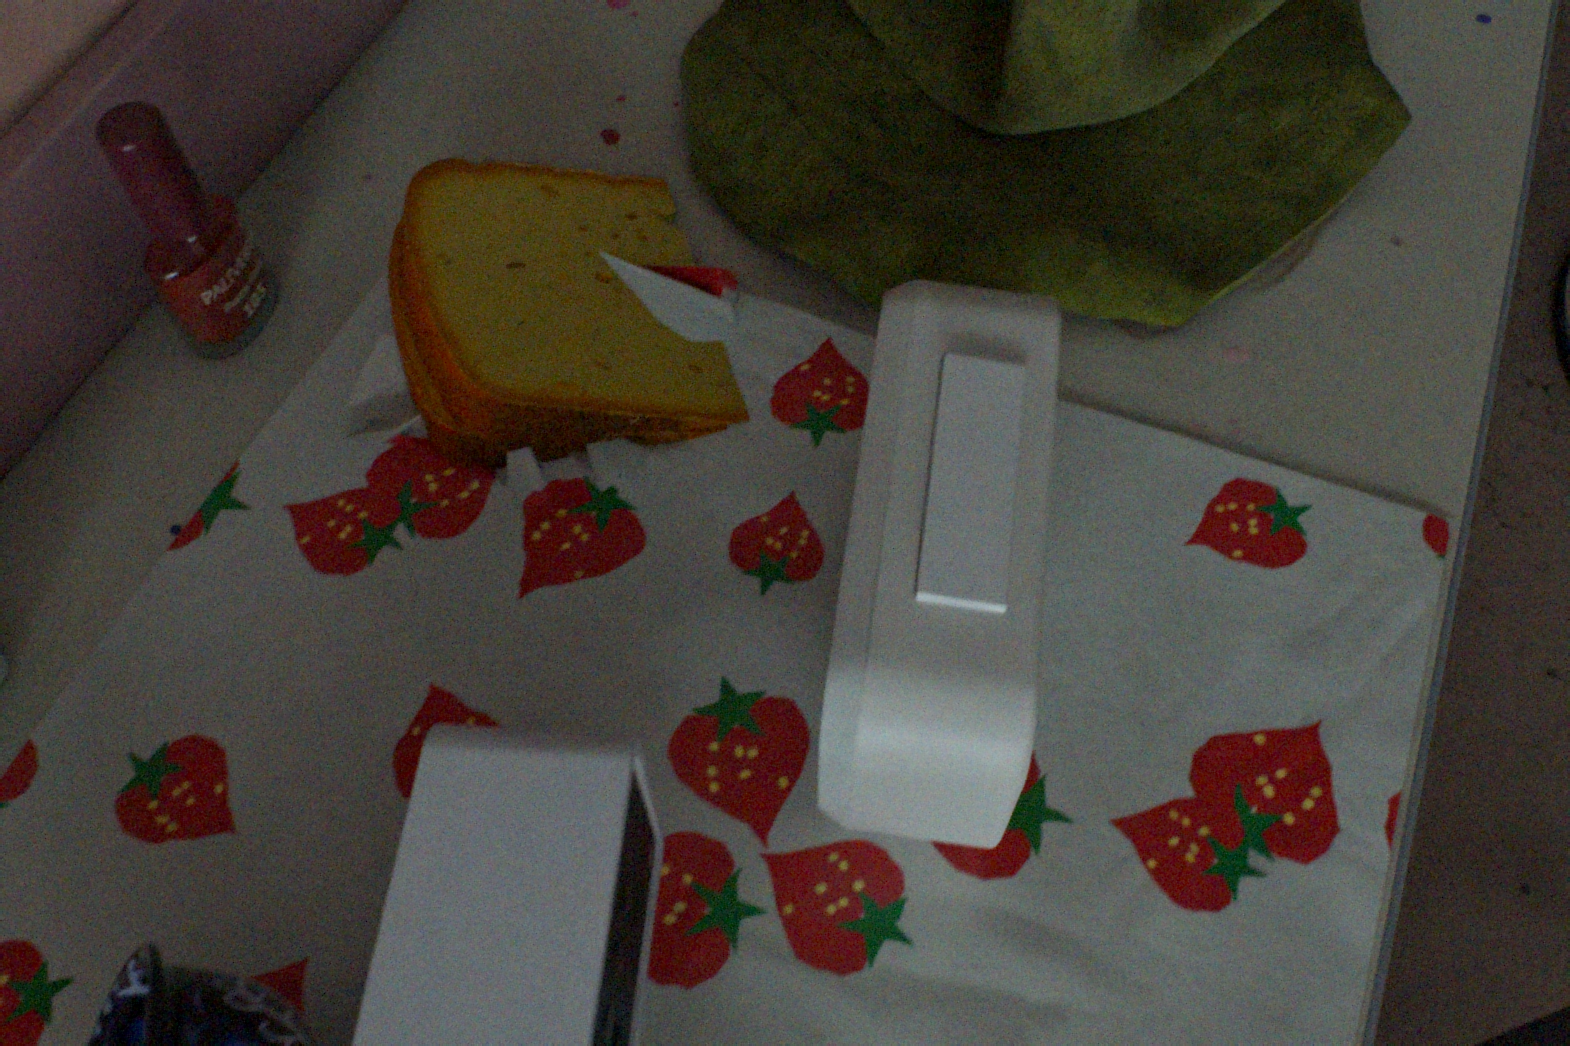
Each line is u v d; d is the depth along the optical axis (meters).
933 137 0.455
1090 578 0.372
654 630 0.364
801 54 0.461
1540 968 1.155
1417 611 0.367
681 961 0.320
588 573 0.373
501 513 0.383
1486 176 0.452
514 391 0.364
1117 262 0.414
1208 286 0.413
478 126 0.466
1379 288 0.427
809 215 0.430
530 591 0.371
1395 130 0.437
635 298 0.408
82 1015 0.314
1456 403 0.404
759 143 0.441
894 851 0.333
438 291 0.373
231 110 0.429
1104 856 0.332
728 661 0.360
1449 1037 1.127
